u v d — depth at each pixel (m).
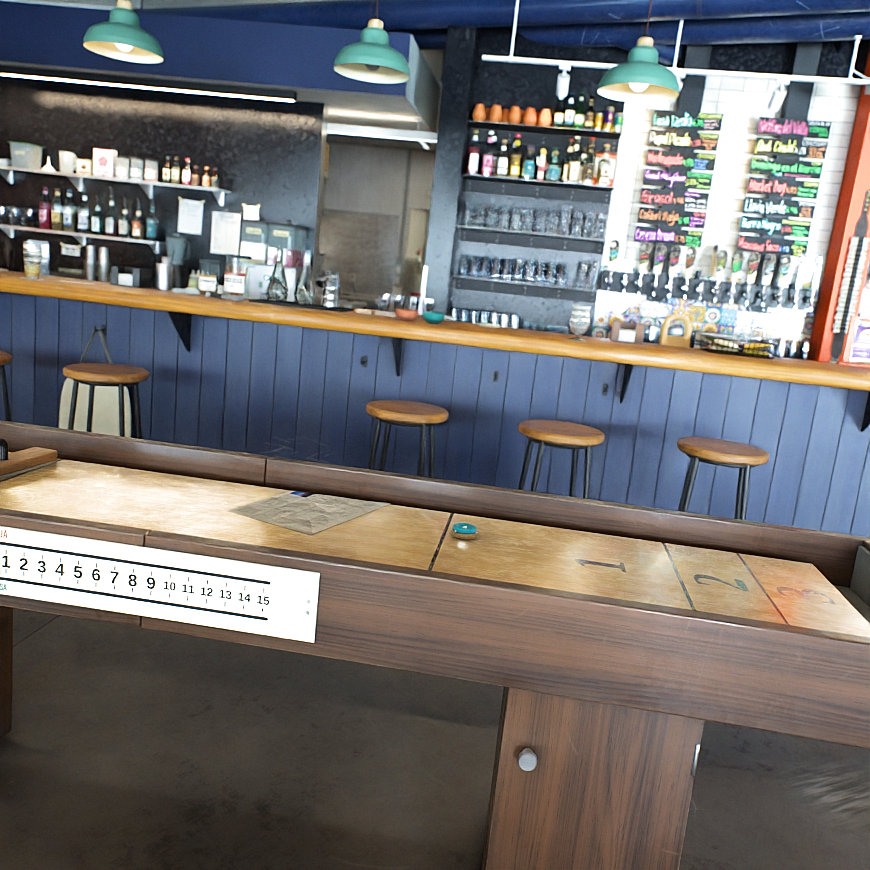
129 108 6.295
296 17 5.846
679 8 4.764
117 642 2.650
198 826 1.852
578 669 1.260
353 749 2.199
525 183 5.743
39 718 2.200
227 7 6.108
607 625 1.241
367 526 1.622
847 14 4.808
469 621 1.271
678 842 1.341
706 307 5.771
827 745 2.482
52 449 1.967
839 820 2.126
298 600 1.301
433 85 6.618
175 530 1.486
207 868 1.732
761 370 3.202
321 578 1.293
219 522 1.555
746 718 1.237
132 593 1.340
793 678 1.216
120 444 1.940
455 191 5.610
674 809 1.332
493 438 3.696
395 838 1.877
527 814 1.371
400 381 3.709
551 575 1.457
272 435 3.841
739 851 1.963
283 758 2.129
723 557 1.664
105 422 3.864
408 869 1.786
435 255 5.706
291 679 2.527
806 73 5.337
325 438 3.807
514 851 1.386
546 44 5.614
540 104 5.687
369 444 3.783
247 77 5.668
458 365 3.658
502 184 5.813
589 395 3.601
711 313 5.771
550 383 3.615
